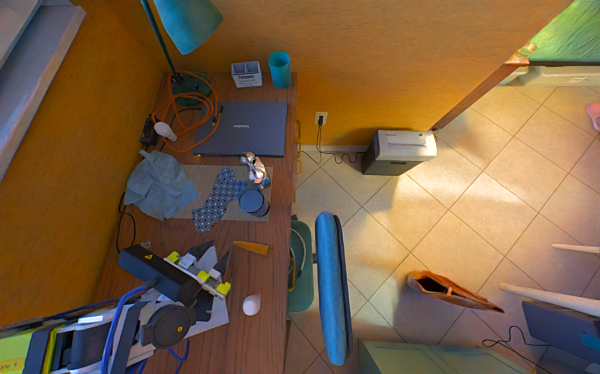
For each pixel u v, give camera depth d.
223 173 0.644
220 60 0.773
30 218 0.446
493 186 1.364
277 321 0.519
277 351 0.499
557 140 1.449
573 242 1.240
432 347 1.019
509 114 1.527
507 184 1.364
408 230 1.296
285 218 0.599
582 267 1.197
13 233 0.421
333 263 0.417
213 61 0.779
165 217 0.610
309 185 1.412
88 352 0.261
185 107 0.735
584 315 0.935
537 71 1.478
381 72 0.798
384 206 1.348
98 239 0.597
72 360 0.257
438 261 1.234
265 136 0.661
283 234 0.585
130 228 0.606
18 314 0.432
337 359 0.379
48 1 0.510
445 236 1.277
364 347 1.016
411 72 0.792
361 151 1.470
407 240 1.278
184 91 0.726
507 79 1.625
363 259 1.253
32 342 0.263
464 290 0.973
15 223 0.423
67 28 0.489
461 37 0.652
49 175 0.477
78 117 0.535
